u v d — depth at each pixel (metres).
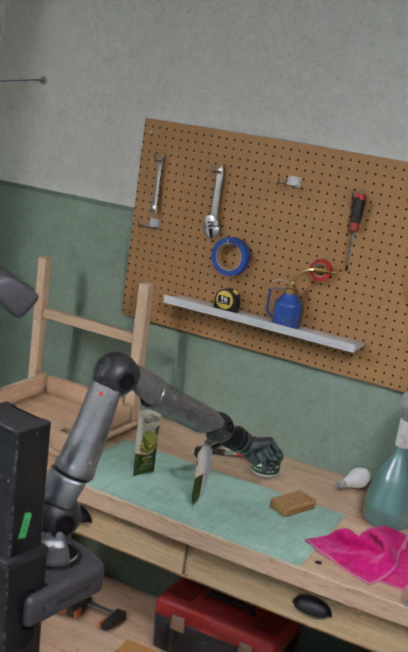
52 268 2.985
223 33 2.548
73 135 2.852
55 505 1.955
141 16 2.662
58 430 2.445
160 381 2.029
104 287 2.899
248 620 2.583
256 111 2.545
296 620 2.165
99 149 2.815
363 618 2.063
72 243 2.928
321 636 2.753
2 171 3.013
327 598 2.098
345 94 2.415
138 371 1.980
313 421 2.636
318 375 2.603
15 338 3.115
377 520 2.305
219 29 2.552
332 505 2.405
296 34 2.447
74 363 3.012
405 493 2.288
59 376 3.052
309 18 2.421
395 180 2.371
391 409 2.516
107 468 2.434
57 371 3.052
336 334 2.529
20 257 3.041
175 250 2.725
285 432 2.686
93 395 1.951
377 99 2.376
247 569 2.188
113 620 2.751
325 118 2.454
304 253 2.531
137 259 2.794
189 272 2.716
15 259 3.053
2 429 1.764
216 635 2.564
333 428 2.610
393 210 2.388
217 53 2.568
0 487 1.795
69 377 3.032
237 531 2.187
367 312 2.475
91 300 2.933
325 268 2.479
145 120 2.693
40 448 1.804
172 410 2.065
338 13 2.381
